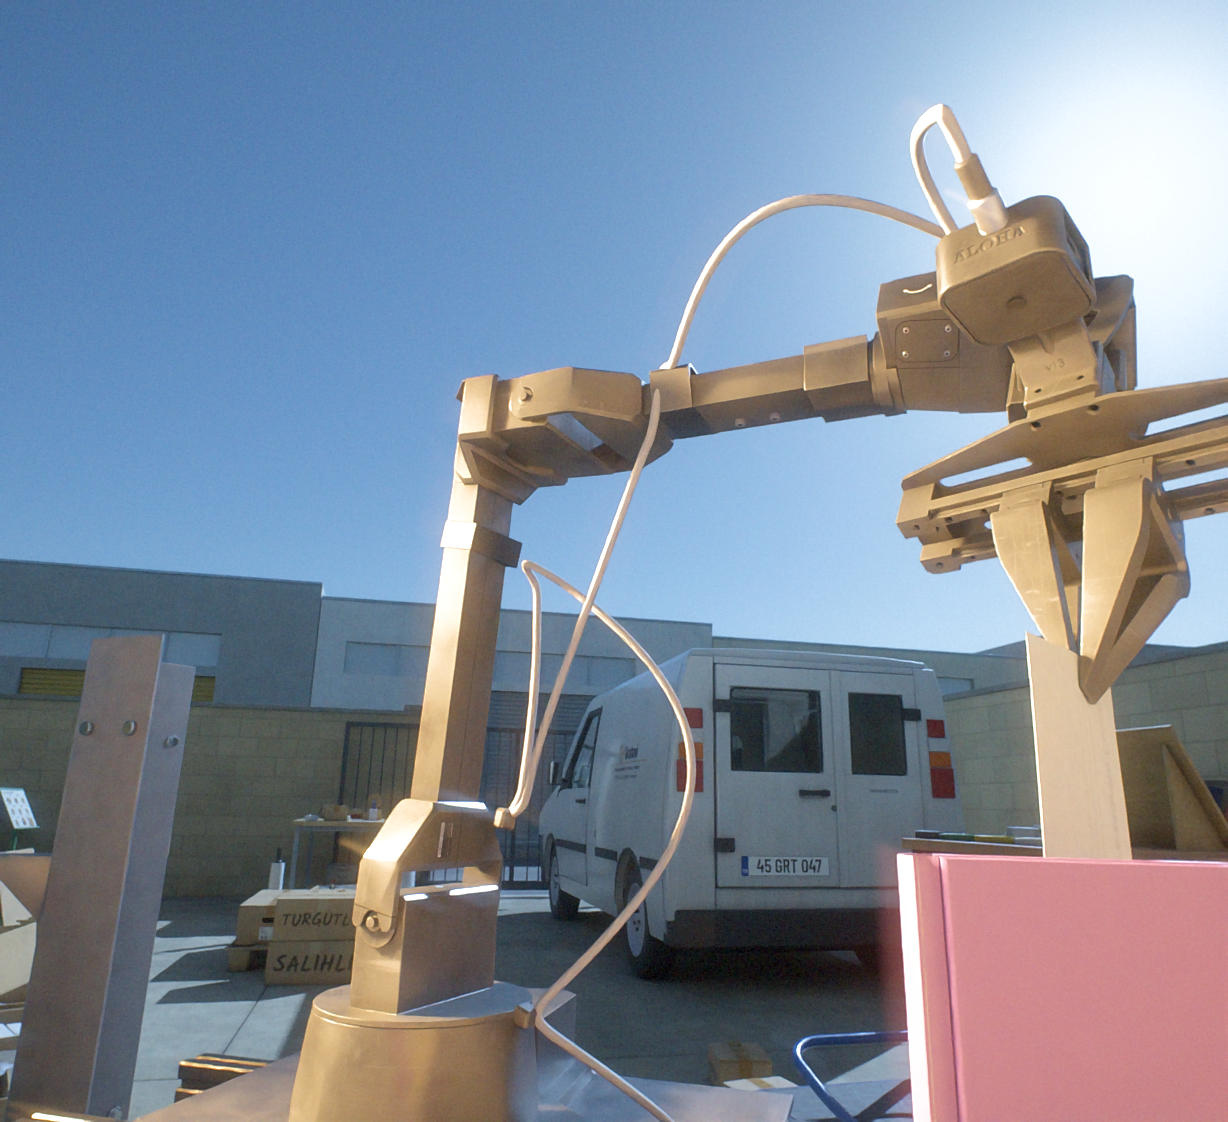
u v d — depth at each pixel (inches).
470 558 21.64
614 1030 155.34
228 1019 157.60
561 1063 24.24
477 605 21.83
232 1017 159.10
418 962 18.95
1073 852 10.46
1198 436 12.59
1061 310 13.23
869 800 195.90
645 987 192.91
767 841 187.89
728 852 185.30
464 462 22.19
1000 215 12.55
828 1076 130.96
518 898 370.51
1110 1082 7.47
